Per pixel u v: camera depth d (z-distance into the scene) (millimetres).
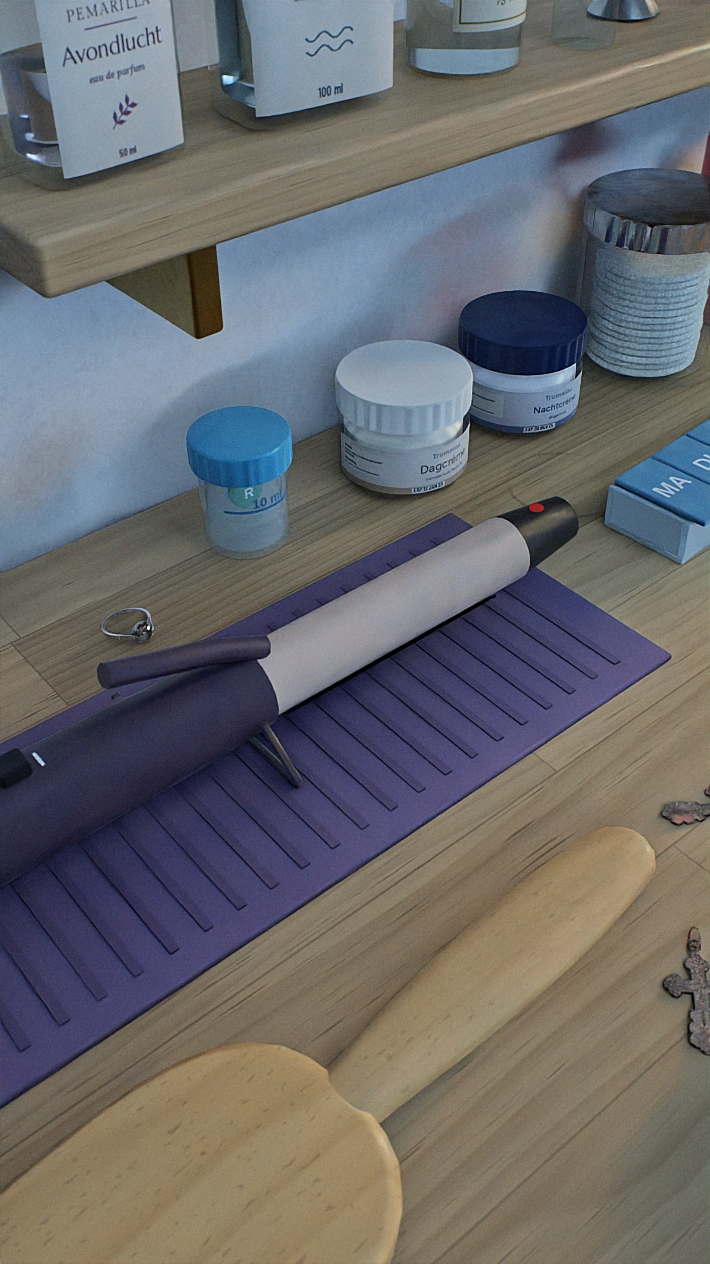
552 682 429
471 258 600
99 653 449
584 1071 318
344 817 383
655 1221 288
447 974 310
